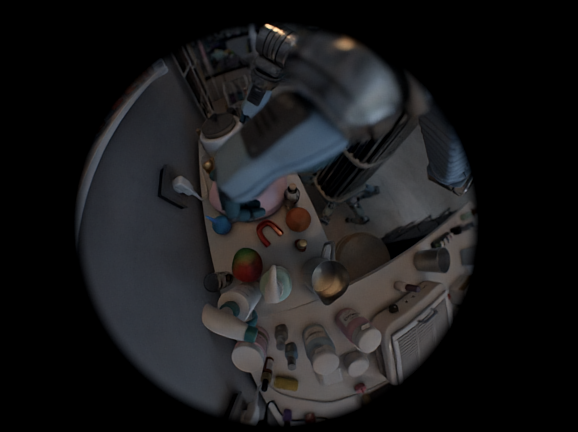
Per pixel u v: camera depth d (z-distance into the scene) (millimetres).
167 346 122
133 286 118
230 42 1388
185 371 120
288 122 52
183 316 182
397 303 247
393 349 177
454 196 1046
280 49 121
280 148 60
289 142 57
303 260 322
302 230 310
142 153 185
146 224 175
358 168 564
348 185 704
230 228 340
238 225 360
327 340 203
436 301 185
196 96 459
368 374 214
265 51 131
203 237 360
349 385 211
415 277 276
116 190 124
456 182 100
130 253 131
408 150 1277
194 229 326
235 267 266
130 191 151
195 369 138
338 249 604
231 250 343
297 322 282
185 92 431
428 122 62
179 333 155
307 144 57
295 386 209
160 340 118
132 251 135
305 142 56
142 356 81
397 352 169
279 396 219
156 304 142
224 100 835
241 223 361
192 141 446
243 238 349
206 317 133
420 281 270
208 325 128
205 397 114
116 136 121
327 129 51
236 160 71
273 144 59
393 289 277
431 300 196
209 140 335
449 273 256
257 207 153
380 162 535
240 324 131
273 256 331
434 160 108
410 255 295
